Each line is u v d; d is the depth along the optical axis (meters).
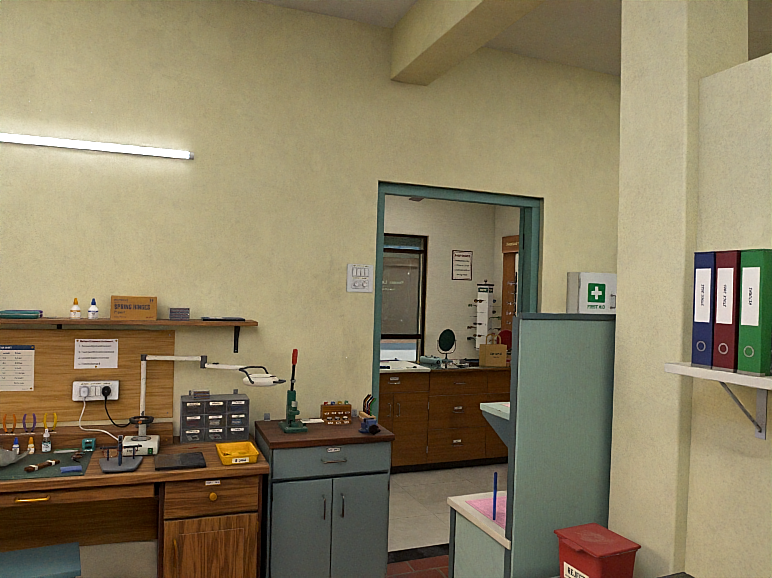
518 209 8.250
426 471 5.078
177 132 2.910
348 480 2.789
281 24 3.096
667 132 1.478
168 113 2.894
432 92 3.419
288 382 3.119
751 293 1.097
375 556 2.840
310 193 3.158
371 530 2.832
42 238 2.695
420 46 2.944
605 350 1.652
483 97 3.543
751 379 1.081
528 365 1.558
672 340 1.445
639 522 1.520
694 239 1.436
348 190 3.236
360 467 2.811
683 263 1.425
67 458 2.449
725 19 1.478
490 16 2.507
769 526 1.234
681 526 1.427
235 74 3.011
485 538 1.681
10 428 2.639
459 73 3.483
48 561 2.256
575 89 3.792
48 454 2.492
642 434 1.524
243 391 3.034
